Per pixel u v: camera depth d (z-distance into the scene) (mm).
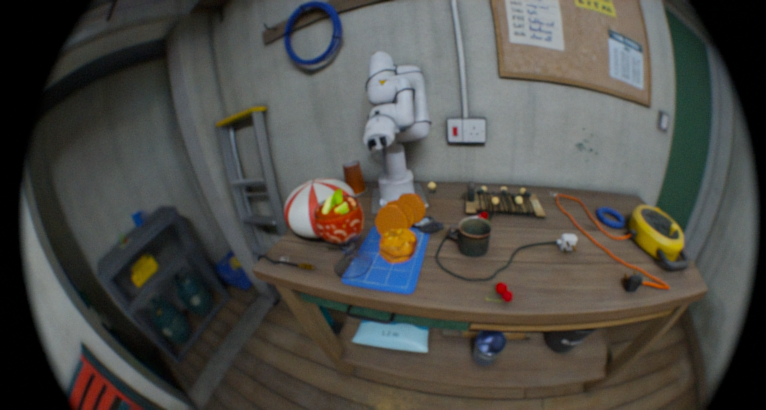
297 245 676
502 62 598
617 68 414
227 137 1063
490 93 686
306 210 566
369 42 694
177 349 1087
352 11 629
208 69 839
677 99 364
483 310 404
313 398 929
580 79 518
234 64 855
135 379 393
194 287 1332
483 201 715
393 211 617
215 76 902
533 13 451
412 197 651
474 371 800
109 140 685
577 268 428
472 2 509
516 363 778
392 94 564
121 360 358
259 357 1142
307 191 592
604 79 470
